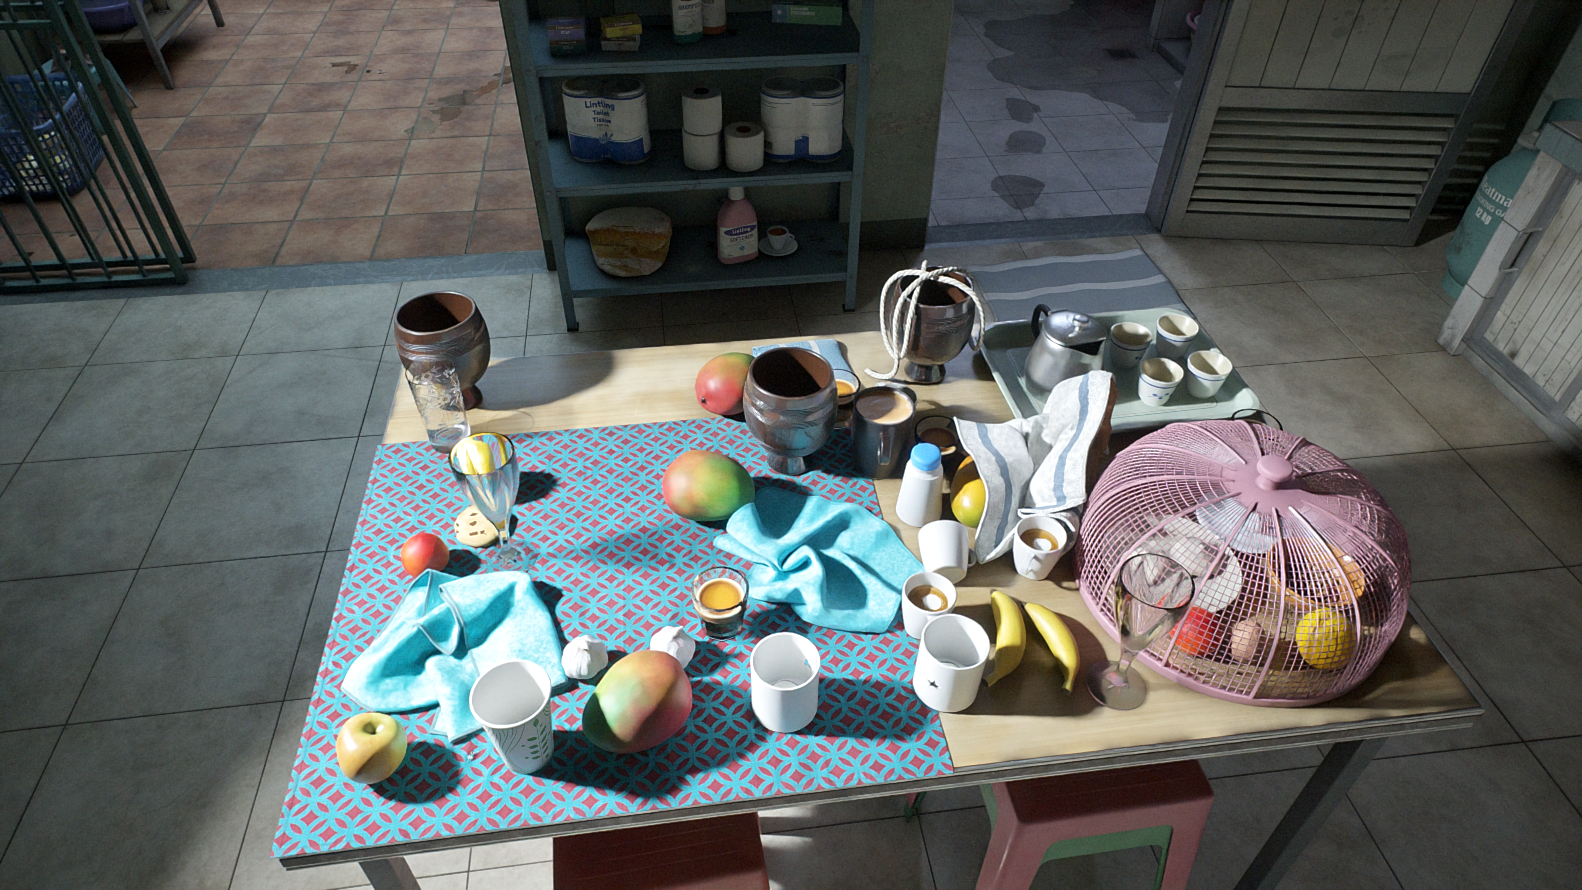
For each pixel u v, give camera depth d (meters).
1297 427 2.625
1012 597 1.229
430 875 1.722
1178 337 1.544
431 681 1.125
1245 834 1.790
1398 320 2.996
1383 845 1.779
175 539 2.296
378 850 1.002
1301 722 1.102
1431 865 1.753
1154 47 4.584
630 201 3.041
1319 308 3.041
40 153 2.772
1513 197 2.815
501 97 4.155
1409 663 1.162
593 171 2.683
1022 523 1.243
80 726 1.934
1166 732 1.090
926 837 1.779
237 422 2.603
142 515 2.352
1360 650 1.077
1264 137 3.191
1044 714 1.105
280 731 1.928
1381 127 3.225
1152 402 1.492
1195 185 3.276
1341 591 1.220
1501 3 2.791
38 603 2.156
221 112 4.011
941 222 3.415
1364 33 2.868
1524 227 2.587
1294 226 3.275
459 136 3.876
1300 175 3.159
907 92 2.928
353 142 3.831
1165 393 1.473
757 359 1.319
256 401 2.667
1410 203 3.199
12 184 3.391
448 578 1.217
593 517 1.322
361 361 2.802
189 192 3.518
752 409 1.296
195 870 1.727
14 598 2.166
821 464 1.403
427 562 1.213
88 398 2.670
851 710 1.105
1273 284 3.139
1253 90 2.991
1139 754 1.083
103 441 2.543
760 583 1.237
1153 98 4.203
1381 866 1.751
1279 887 1.720
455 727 1.073
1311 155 3.131
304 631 2.105
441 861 1.740
